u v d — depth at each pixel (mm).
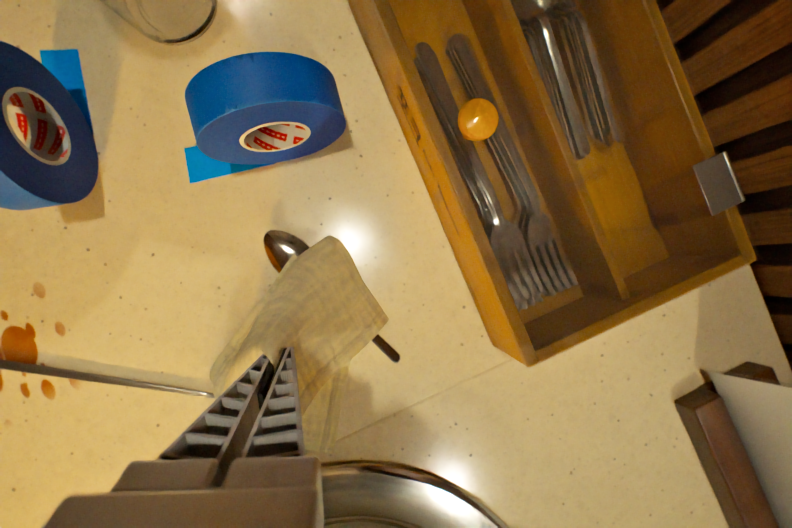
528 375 281
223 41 263
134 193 259
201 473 107
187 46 262
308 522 86
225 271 264
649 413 289
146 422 261
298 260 237
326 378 214
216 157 229
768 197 280
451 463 277
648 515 289
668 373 290
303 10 267
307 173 268
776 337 296
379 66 256
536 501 282
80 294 257
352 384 271
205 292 263
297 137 239
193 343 263
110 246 258
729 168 217
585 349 284
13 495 254
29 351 254
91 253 257
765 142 267
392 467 270
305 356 199
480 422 279
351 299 247
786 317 287
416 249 274
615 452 287
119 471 259
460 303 277
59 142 232
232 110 179
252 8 265
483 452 279
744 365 290
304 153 261
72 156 234
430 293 275
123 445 260
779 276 280
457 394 277
